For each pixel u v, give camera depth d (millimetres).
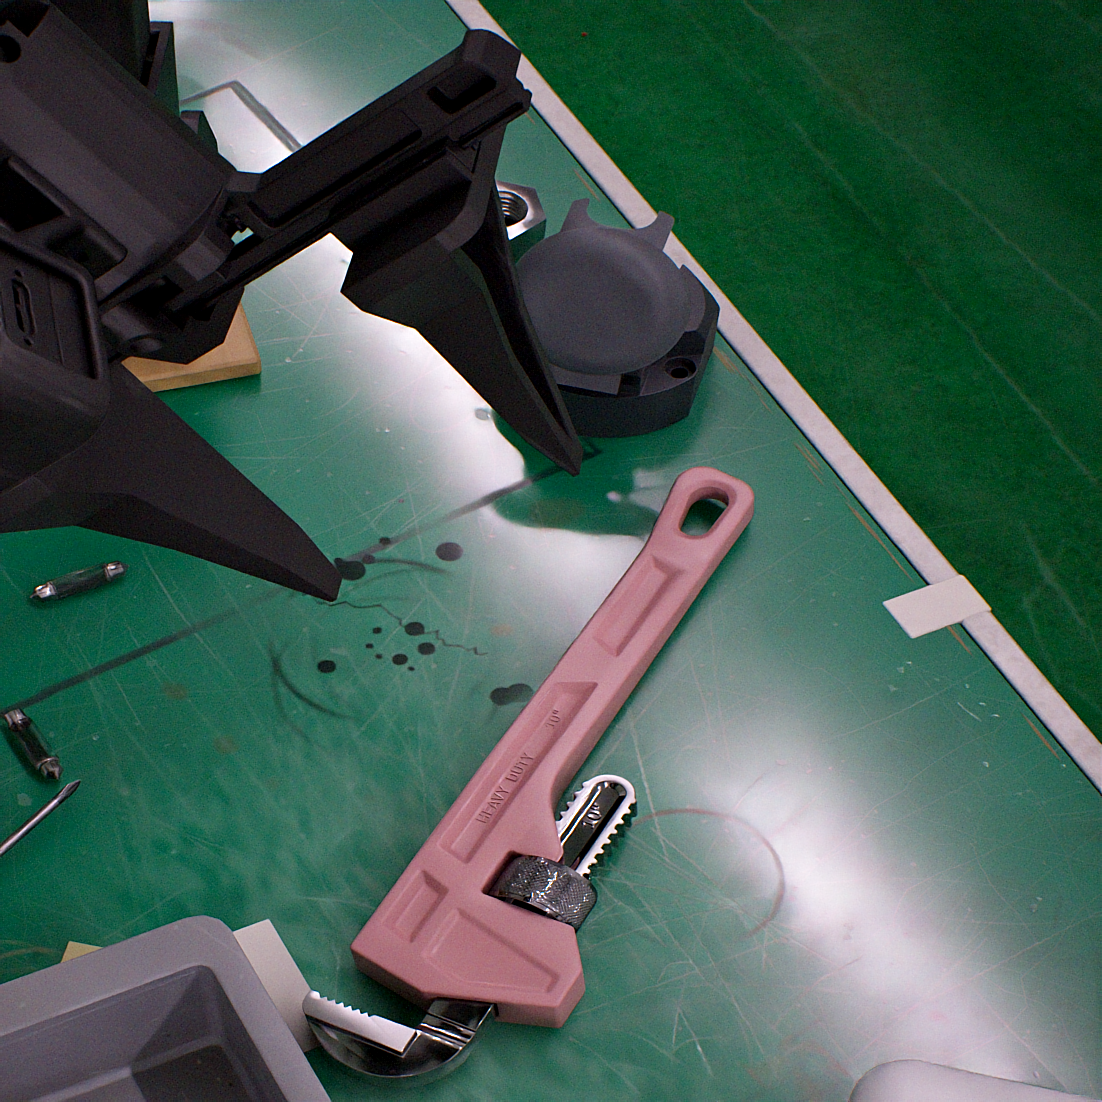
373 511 849
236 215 487
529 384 505
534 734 780
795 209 1956
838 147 1990
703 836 778
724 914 763
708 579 830
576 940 732
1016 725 797
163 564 839
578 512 846
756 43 2056
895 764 790
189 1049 734
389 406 873
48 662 819
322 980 754
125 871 776
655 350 806
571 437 524
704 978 752
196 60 968
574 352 812
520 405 506
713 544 816
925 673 808
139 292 496
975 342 1879
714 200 1963
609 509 847
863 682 807
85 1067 717
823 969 752
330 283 904
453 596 829
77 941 763
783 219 1950
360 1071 719
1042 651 1729
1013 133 1994
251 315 897
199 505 542
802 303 1904
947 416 1842
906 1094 699
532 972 728
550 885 738
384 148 476
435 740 799
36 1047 687
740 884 768
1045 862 770
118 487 528
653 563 816
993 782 786
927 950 755
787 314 1898
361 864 775
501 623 823
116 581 836
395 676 812
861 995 747
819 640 816
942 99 2016
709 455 858
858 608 822
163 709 808
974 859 771
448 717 803
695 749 795
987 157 1980
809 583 828
